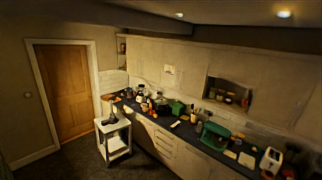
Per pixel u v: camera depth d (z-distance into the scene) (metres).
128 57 2.803
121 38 2.979
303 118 1.333
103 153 2.541
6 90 1.911
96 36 2.594
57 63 2.428
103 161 2.554
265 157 1.570
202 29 2.041
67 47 2.458
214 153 1.786
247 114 1.662
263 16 1.031
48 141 2.528
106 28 2.689
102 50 2.765
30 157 2.372
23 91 2.050
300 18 0.979
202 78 1.893
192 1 0.794
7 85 1.904
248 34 1.703
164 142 2.324
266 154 1.594
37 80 2.121
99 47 2.701
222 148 1.832
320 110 1.246
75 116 2.959
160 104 2.532
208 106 2.289
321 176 1.273
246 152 1.852
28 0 0.751
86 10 0.973
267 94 1.468
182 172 2.226
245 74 1.552
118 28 2.877
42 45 2.194
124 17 1.207
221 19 1.372
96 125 2.493
